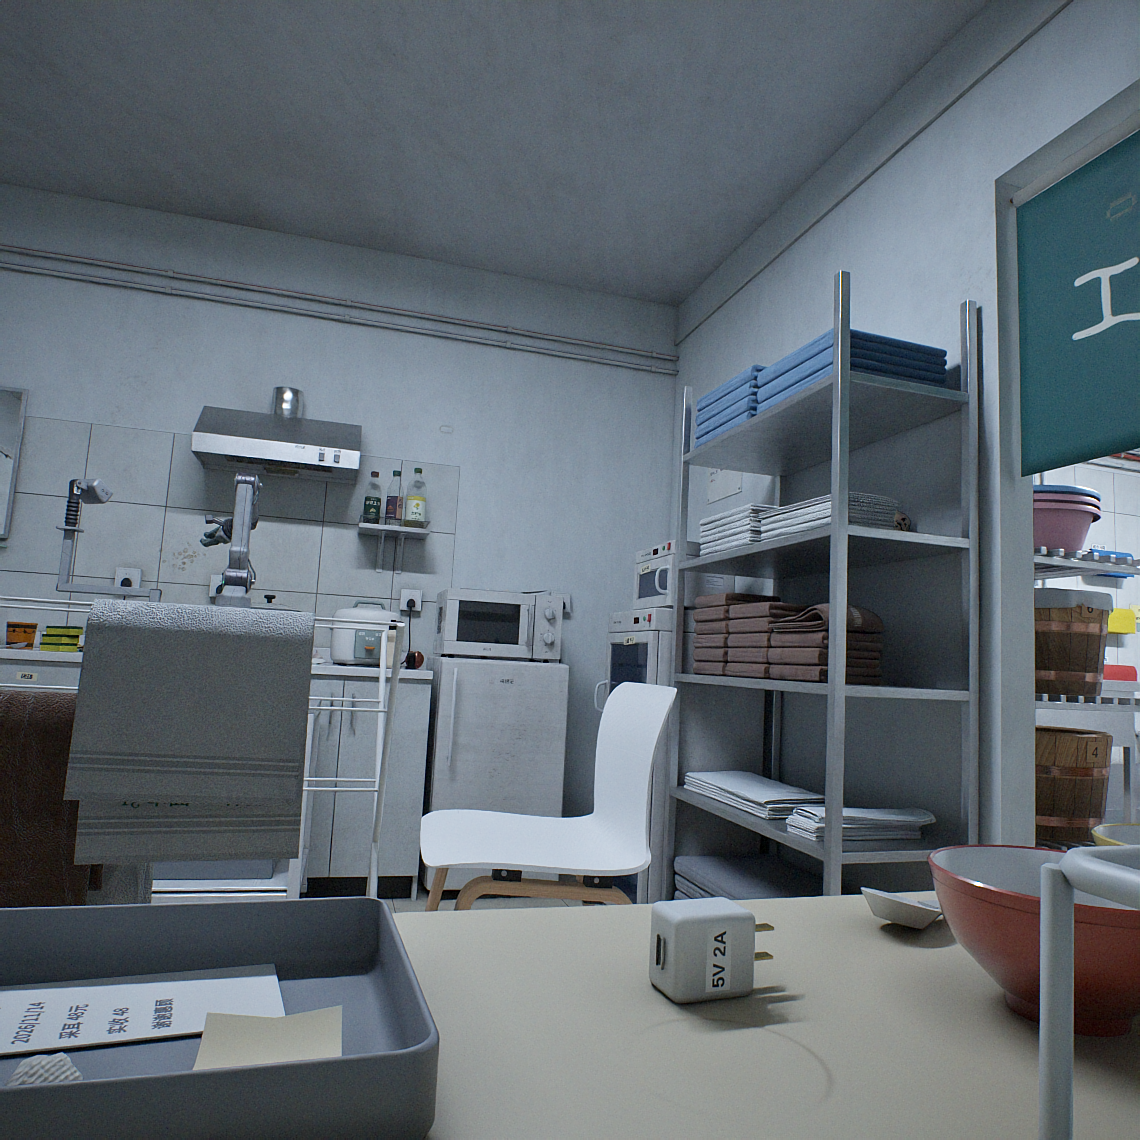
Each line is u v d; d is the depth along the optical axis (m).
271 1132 0.206
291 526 3.274
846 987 0.359
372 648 2.857
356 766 2.745
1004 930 0.315
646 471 3.761
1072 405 1.752
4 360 3.024
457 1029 0.299
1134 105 1.668
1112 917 0.293
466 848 1.653
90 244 3.150
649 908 0.464
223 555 3.188
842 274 1.857
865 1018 0.327
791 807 2.085
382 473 3.401
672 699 1.585
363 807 2.739
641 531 3.726
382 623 1.399
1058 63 1.791
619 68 2.334
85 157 2.889
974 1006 0.343
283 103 2.556
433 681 3.047
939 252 2.134
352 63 2.365
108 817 1.265
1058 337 1.802
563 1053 0.285
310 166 2.893
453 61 2.339
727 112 2.496
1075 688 1.995
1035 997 0.321
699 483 3.488
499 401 3.584
